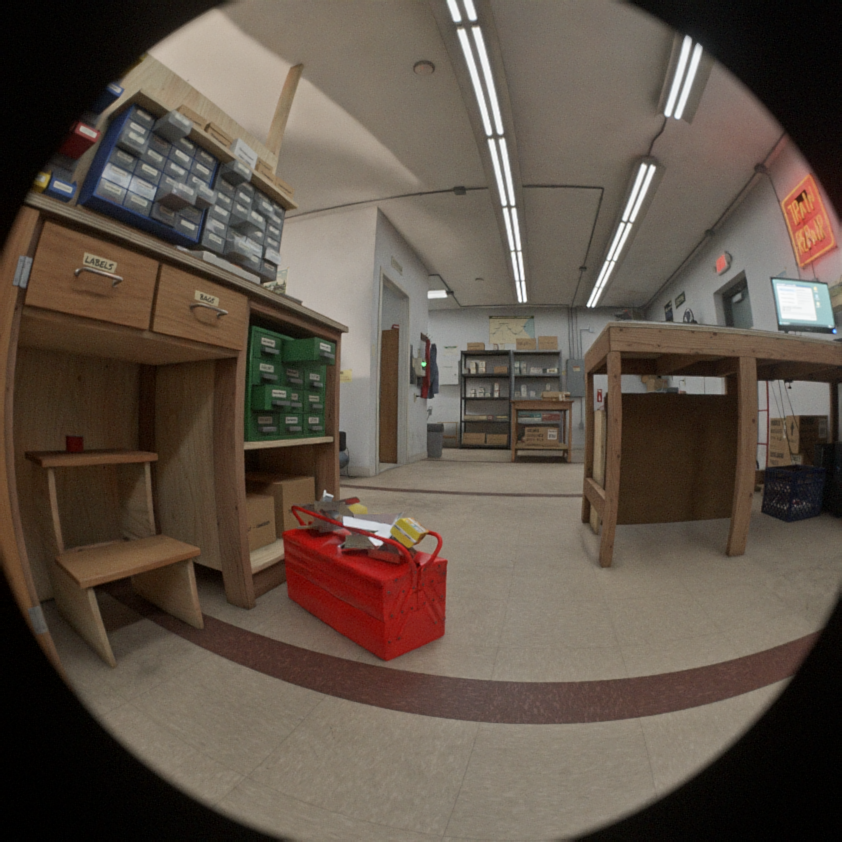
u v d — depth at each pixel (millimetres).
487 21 1420
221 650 762
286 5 1221
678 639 772
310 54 1721
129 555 713
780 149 1737
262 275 1619
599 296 6746
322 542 1056
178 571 850
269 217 1660
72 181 696
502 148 2783
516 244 4884
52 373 776
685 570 1225
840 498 1258
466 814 343
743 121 1671
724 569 1143
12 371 377
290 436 1327
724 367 1822
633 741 450
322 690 679
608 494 1411
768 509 1740
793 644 525
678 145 2329
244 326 1023
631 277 5738
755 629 679
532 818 317
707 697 499
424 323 5948
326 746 499
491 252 5319
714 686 526
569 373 7700
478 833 298
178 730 431
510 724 575
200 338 858
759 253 2716
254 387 1122
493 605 1147
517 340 7678
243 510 1039
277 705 599
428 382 5703
